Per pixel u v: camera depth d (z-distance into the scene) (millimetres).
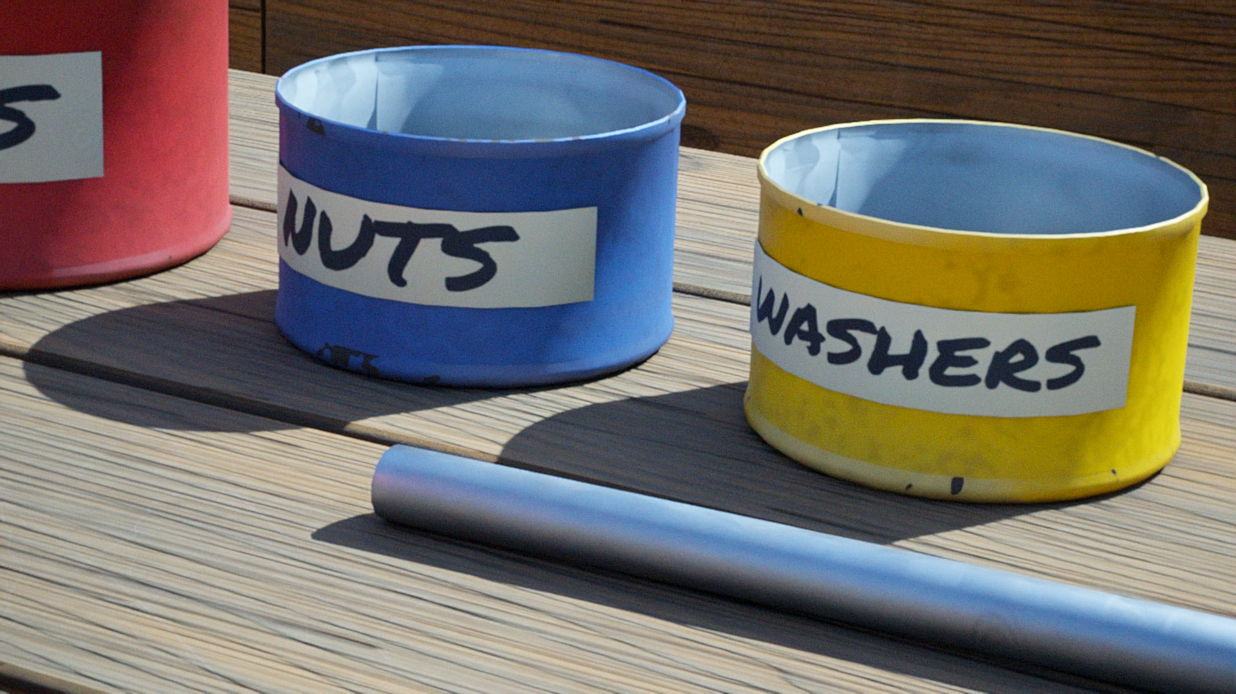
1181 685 499
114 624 516
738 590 533
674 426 632
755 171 852
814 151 651
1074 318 581
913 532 577
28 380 642
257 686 494
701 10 1496
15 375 645
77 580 535
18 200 696
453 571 547
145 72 704
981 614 512
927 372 584
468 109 725
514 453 611
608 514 542
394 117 719
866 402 593
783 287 604
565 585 542
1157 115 1391
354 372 658
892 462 593
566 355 652
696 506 587
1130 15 1384
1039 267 576
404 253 639
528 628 522
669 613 532
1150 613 503
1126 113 1399
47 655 502
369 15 1597
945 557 565
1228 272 769
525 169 633
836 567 523
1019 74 1420
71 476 586
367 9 1597
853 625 530
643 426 631
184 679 495
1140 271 586
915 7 1437
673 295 726
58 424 615
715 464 610
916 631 520
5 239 698
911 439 590
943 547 570
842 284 589
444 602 532
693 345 688
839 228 586
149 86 707
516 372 647
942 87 1442
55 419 618
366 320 649
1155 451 610
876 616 521
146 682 494
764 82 1490
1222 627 498
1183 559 569
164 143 716
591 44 1534
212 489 582
